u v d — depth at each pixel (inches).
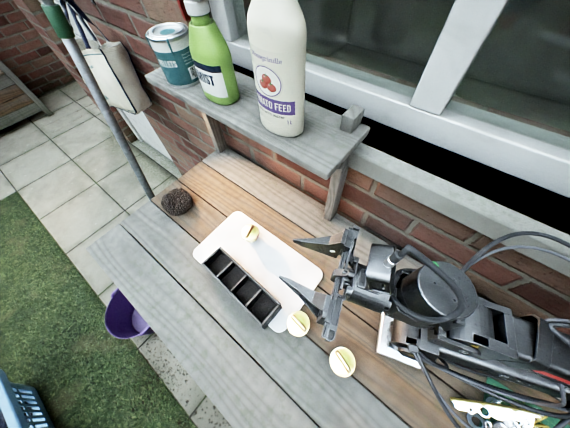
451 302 9.89
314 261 25.46
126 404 46.02
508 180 17.19
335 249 14.52
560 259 14.69
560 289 17.60
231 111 19.30
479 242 19.28
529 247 13.26
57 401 46.76
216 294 23.98
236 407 19.08
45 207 72.98
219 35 16.35
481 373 19.45
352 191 25.10
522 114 50.84
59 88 110.71
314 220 28.24
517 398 14.21
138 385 47.56
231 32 25.39
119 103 38.66
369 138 20.21
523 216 15.56
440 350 15.54
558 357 11.05
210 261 24.37
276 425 18.40
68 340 52.55
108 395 46.90
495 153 17.04
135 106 39.18
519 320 11.85
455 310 9.37
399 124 20.09
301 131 17.09
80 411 45.76
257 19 11.89
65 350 51.51
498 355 11.27
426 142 19.66
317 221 28.15
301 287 12.95
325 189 28.03
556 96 52.33
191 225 28.54
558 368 10.84
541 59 50.08
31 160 84.73
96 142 88.76
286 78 13.60
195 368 20.63
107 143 88.22
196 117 37.14
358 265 13.25
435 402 18.78
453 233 20.34
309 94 24.08
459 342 11.78
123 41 35.36
